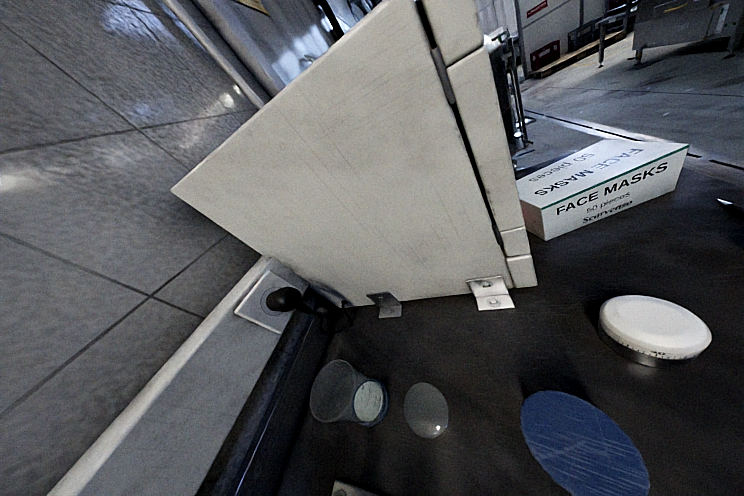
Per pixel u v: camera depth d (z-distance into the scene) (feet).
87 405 0.631
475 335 0.981
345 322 1.454
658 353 0.584
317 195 0.785
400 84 0.497
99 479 0.522
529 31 13.891
